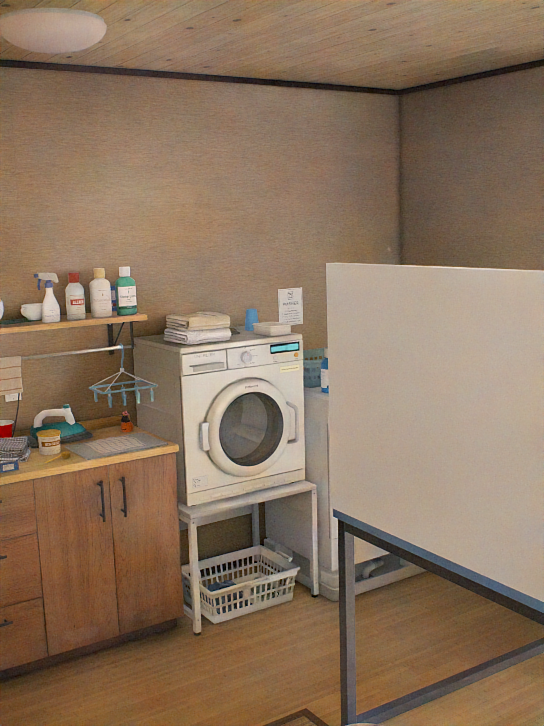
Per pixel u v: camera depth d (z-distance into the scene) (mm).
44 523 3265
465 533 2016
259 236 4222
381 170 4601
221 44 3300
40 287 3642
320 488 3941
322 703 3093
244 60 3639
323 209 4418
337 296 2347
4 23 2705
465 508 2007
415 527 2172
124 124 3763
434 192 4470
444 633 3591
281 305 4342
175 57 3525
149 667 3387
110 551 3435
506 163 4045
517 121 3961
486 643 3492
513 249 4071
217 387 3615
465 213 4304
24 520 3219
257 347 3696
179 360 3512
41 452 3428
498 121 4055
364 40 3305
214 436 3581
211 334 3629
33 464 3288
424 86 4425
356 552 4014
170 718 3026
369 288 2223
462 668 3302
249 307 4239
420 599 3924
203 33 3100
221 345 3597
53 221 3639
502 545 1917
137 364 3875
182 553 4194
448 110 4317
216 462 3622
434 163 4445
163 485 3534
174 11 2766
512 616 3721
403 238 4712
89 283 3763
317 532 4004
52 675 3343
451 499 2045
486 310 1879
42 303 3419
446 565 2095
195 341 3585
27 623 3274
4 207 3517
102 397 3862
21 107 3505
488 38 3323
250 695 3162
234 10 2780
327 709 3053
